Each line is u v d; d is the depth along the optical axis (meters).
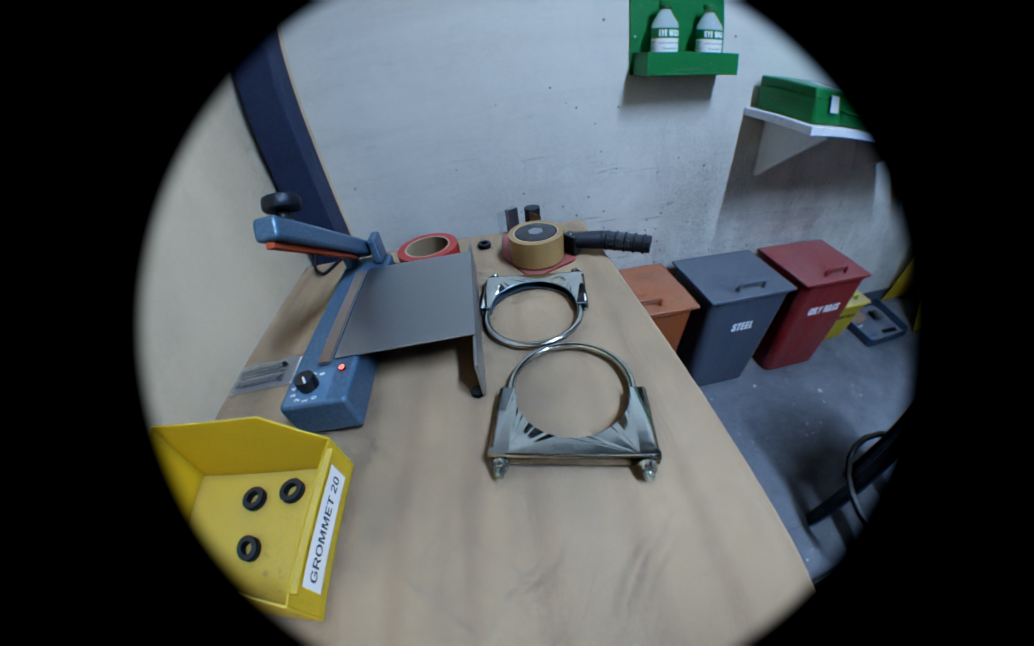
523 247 0.574
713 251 1.350
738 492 0.285
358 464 0.347
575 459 0.313
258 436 0.297
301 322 0.559
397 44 0.781
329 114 0.856
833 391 1.333
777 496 1.057
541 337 0.470
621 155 1.056
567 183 1.091
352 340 0.409
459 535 0.286
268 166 0.628
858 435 1.160
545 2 0.766
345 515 0.305
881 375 1.346
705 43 0.804
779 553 0.241
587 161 1.055
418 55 0.806
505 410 0.361
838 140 1.091
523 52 0.839
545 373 0.419
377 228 1.089
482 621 0.234
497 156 1.006
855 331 1.544
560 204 1.133
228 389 0.480
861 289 1.653
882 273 1.602
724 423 1.301
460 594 0.249
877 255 1.508
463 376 0.429
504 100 0.910
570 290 0.517
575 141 1.010
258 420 0.282
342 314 0.454
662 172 1.110
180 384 0.389
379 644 0.222
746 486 0.288
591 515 0.288
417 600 0.247
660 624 0.219
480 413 0.383
